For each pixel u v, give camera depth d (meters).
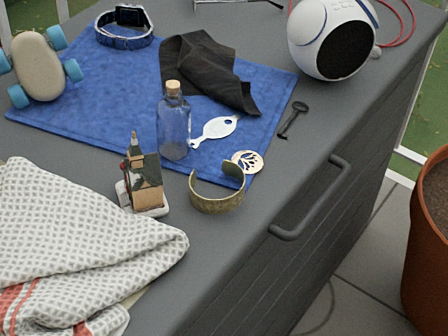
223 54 0.879
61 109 0.794
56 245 0.609
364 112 0.837
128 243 0.628
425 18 0.995
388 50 0.929
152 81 0.842
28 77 0.769
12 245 0.605
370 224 1.392
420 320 1.183
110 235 0.633
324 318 1.224
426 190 1.101
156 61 0.873
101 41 0.889
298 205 0.815
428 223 1.015
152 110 0.803
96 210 0.642
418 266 1.106
